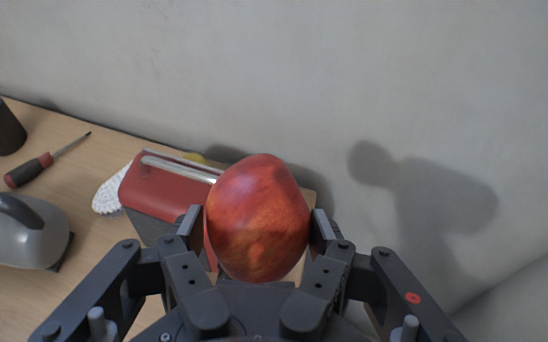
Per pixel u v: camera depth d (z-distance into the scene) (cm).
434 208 55.4
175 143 67.6
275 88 49.0
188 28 46.1
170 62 51.9
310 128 52.3
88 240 52.4
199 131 62.1
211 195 16.6
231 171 16.8
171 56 51.0
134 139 66.3
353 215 64.8
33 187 58.5
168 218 39.4
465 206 52.3
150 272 12.3
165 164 38.3
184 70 52.2
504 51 33.3
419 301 9.7
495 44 33.2
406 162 50.3
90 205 56.5
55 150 64.2
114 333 8.9
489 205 50.2
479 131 41.5
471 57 35.1
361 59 40.8
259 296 10.1
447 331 8.2
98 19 50.0
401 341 9.1
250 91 51.0
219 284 10.8
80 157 63.2
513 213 49.6
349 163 54.9
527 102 36.3
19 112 71.2
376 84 42.6
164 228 41.0
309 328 7.6
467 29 33.2
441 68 37.5
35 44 59.7
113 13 48.2
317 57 42.9
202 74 51.6
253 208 14.8
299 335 7.5
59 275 48.4
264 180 15.5
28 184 58.9
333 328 8.8
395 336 9.3
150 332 8.3
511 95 36.4
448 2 32.1
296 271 50.5
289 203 15.3
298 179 62.5
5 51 64.8
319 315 8.1
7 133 60.8
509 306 60.2
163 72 54.1
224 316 7.9
